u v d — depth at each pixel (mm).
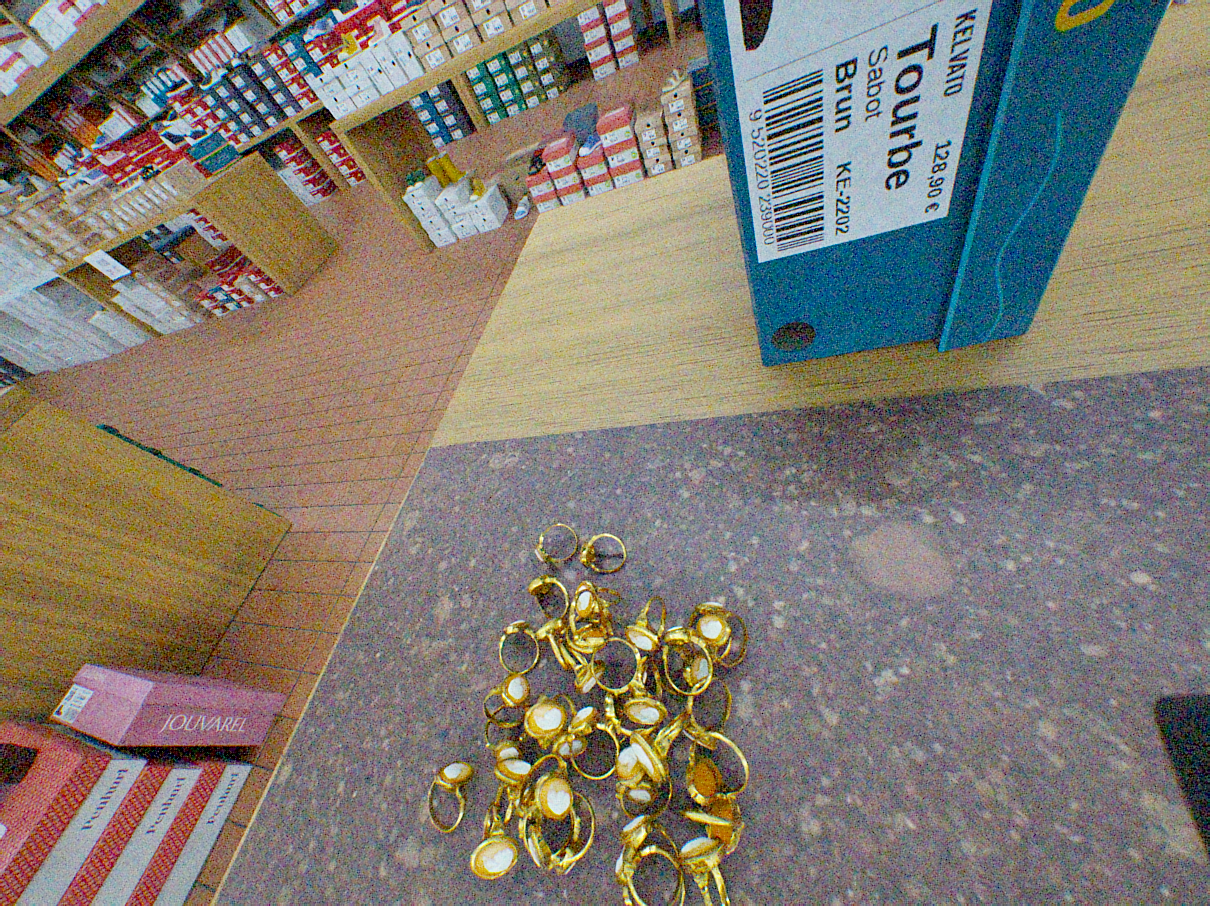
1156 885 106
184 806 988
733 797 136
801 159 161
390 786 185
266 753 1127
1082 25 121
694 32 3913
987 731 132
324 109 5197
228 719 1085
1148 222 218
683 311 308
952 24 127
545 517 240
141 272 3631
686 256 348
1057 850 114
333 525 1584
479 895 152
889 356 225
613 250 397
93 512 1195
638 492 228
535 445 278
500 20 1936
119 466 1250
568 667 176
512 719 183
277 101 4710
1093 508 155
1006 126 140
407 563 257
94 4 4453
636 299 338
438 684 204
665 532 209
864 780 135
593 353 316
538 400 307
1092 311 201
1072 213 159
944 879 118
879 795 132
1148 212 221
